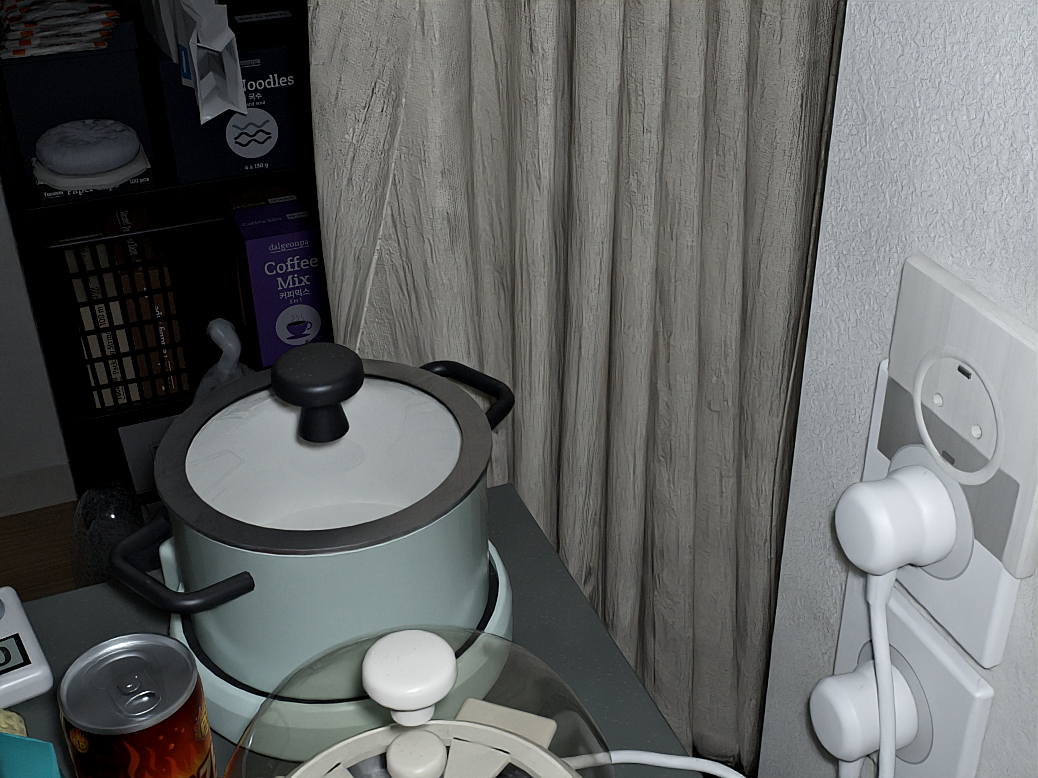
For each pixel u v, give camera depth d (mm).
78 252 1590
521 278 777
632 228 763
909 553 472
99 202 1594
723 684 958
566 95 779
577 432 820
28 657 682
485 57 755
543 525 859
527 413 814
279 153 1651
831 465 565
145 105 1822
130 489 2080
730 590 911
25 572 1948
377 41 665
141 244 1614
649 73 712
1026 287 428
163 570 729
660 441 856
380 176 691
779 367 823
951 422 465
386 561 583
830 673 604
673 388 825
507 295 828
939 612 496
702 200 762
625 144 747
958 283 452
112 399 1734
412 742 490
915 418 484
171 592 561
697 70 716
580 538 860
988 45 421
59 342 1886
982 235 443
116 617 736
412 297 774
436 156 708
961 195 448
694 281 780
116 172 1552
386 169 684
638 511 854
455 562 615
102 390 1722
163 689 527
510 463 911
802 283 819
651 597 932
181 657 542
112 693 524
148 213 1859
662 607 922
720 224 779
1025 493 436
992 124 427
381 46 665
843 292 528
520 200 755
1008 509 446
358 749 564
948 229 459
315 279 1783
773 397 832
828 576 587
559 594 747
